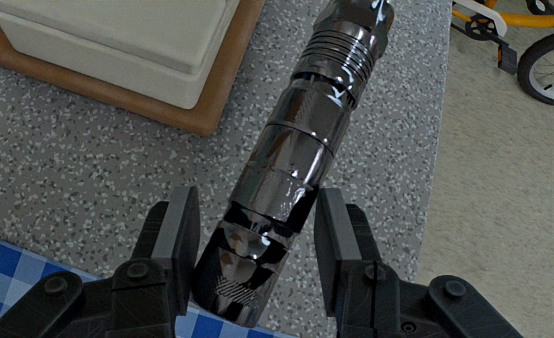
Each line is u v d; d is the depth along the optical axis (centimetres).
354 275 9.3
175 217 11.2
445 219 114.8
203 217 25.0
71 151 24.0
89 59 20.2
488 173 123.2
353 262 10.0
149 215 11.9
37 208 22.6
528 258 119.0
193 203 12.3
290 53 29.5
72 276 8.8
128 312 8.0
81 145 24.2
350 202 27.6
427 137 30.6
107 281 9.4
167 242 10.2
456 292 8.6
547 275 119.3
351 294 8.7
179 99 22.0
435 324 8.6
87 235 23.0
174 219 11.1
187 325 23.0
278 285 25.0
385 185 28.6
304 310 24.9
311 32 30.5
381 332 7.3
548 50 113.0
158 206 12.3
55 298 8.1
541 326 113.9
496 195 121.8
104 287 9.2
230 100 27.4
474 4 104.1
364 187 28.1
